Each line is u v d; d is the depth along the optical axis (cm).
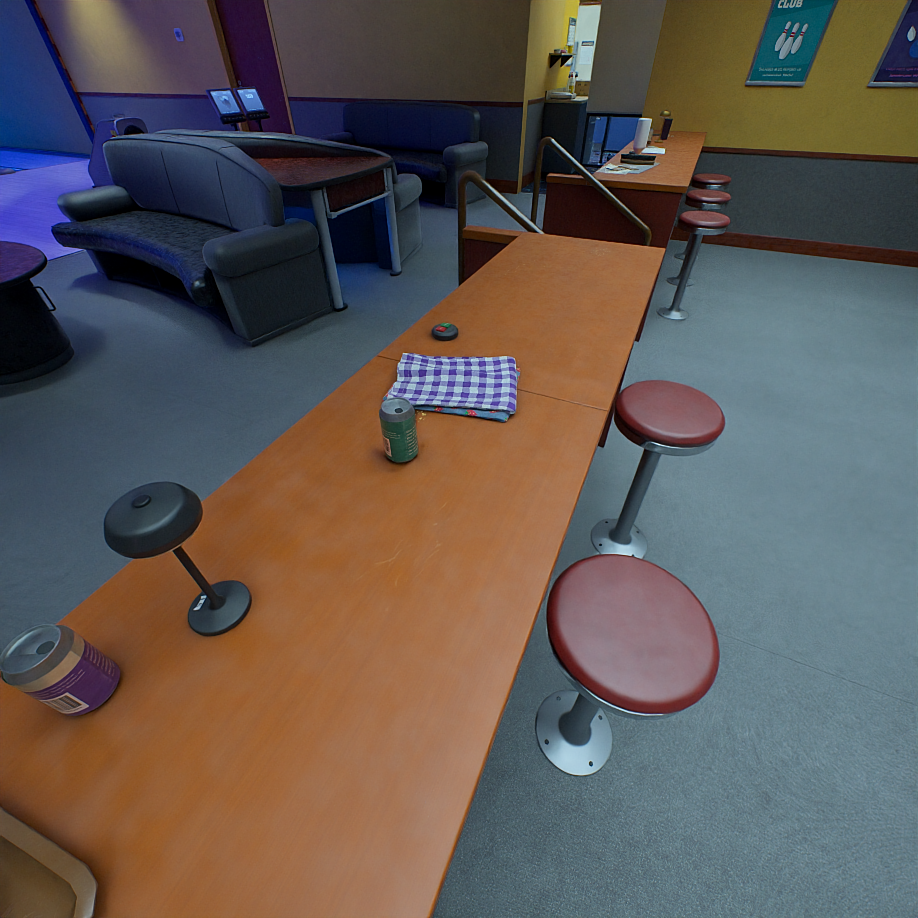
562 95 573.8
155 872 43.1
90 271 371.0
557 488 81.0
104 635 60.9
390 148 575.6
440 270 366.8
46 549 159.5
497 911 114.0
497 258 174.4
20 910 41.0
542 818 127.8
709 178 426.1
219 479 185.5
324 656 58.5
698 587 183.0
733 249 502.3
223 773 49.0
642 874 118.9
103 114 769.7
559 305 140.9
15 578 150.6
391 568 68.6
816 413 271.3
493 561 69.4
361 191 294.1
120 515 46.9
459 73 517.3
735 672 157.7
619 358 115.8
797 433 257.1
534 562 69.2
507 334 126.4
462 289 151.2
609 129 801.0
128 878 42.8
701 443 138.9
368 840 44.7
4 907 41.1
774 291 412.1
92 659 51.5
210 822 45.9
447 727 52.2
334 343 273.7
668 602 95.3
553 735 141.4
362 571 68.2
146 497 47.9
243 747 50.8
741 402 280.5
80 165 749.7
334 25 540.2
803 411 272.9
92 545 160.7
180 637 60.6
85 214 326.6
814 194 454.4
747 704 149.9
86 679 50.7
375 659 58.2
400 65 537.2
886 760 137.7
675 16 418.4
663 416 144.6
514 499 79.1
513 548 71.2
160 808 46.7
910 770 135.8
